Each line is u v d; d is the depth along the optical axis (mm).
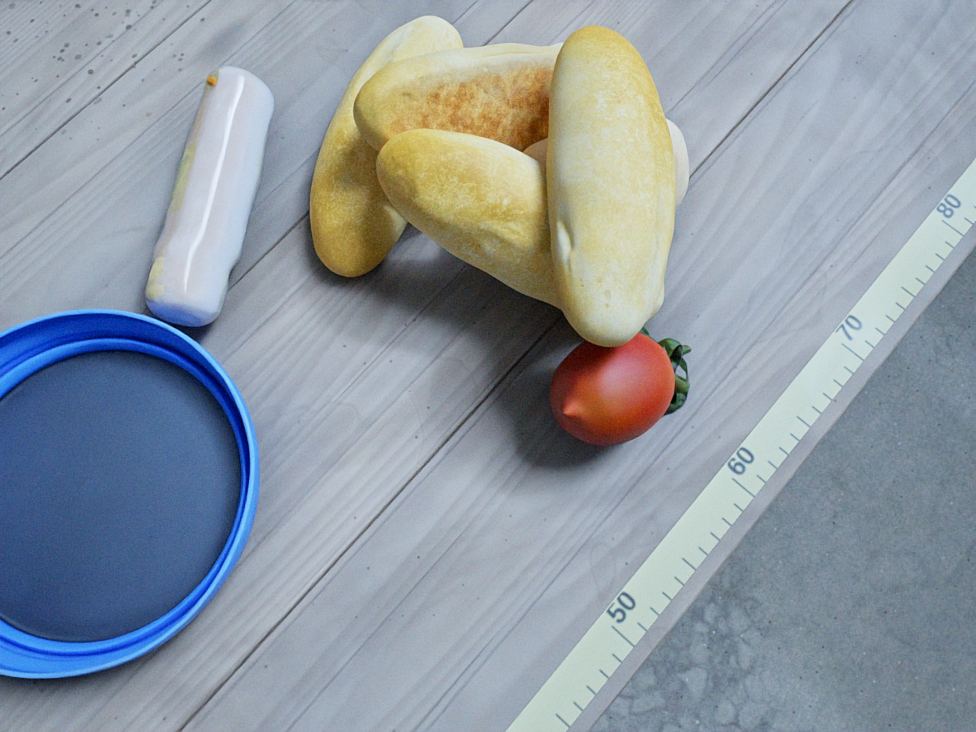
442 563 426
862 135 494
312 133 494
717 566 425
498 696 408
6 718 405
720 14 517
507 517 432
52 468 433
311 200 454
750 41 512
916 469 1200
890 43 512
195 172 442
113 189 483
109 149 490
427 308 464
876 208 481
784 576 1159
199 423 442
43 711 406
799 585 1155
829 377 453
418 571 424
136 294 465
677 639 1135
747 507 434
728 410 448
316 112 497
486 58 422
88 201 481
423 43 468
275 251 473
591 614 419
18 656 397
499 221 393
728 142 493
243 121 454
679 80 504
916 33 514
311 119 496
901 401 1228
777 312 463
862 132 495
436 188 391
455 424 445
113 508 427
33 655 402
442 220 396
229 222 442
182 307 427
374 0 519
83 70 505
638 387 391
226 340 458
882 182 486
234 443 440
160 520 427
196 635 416
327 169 449
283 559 426
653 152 376
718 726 1105
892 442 1211
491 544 428
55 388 447
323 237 447
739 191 484
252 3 519
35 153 489
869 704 1113
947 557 1166
